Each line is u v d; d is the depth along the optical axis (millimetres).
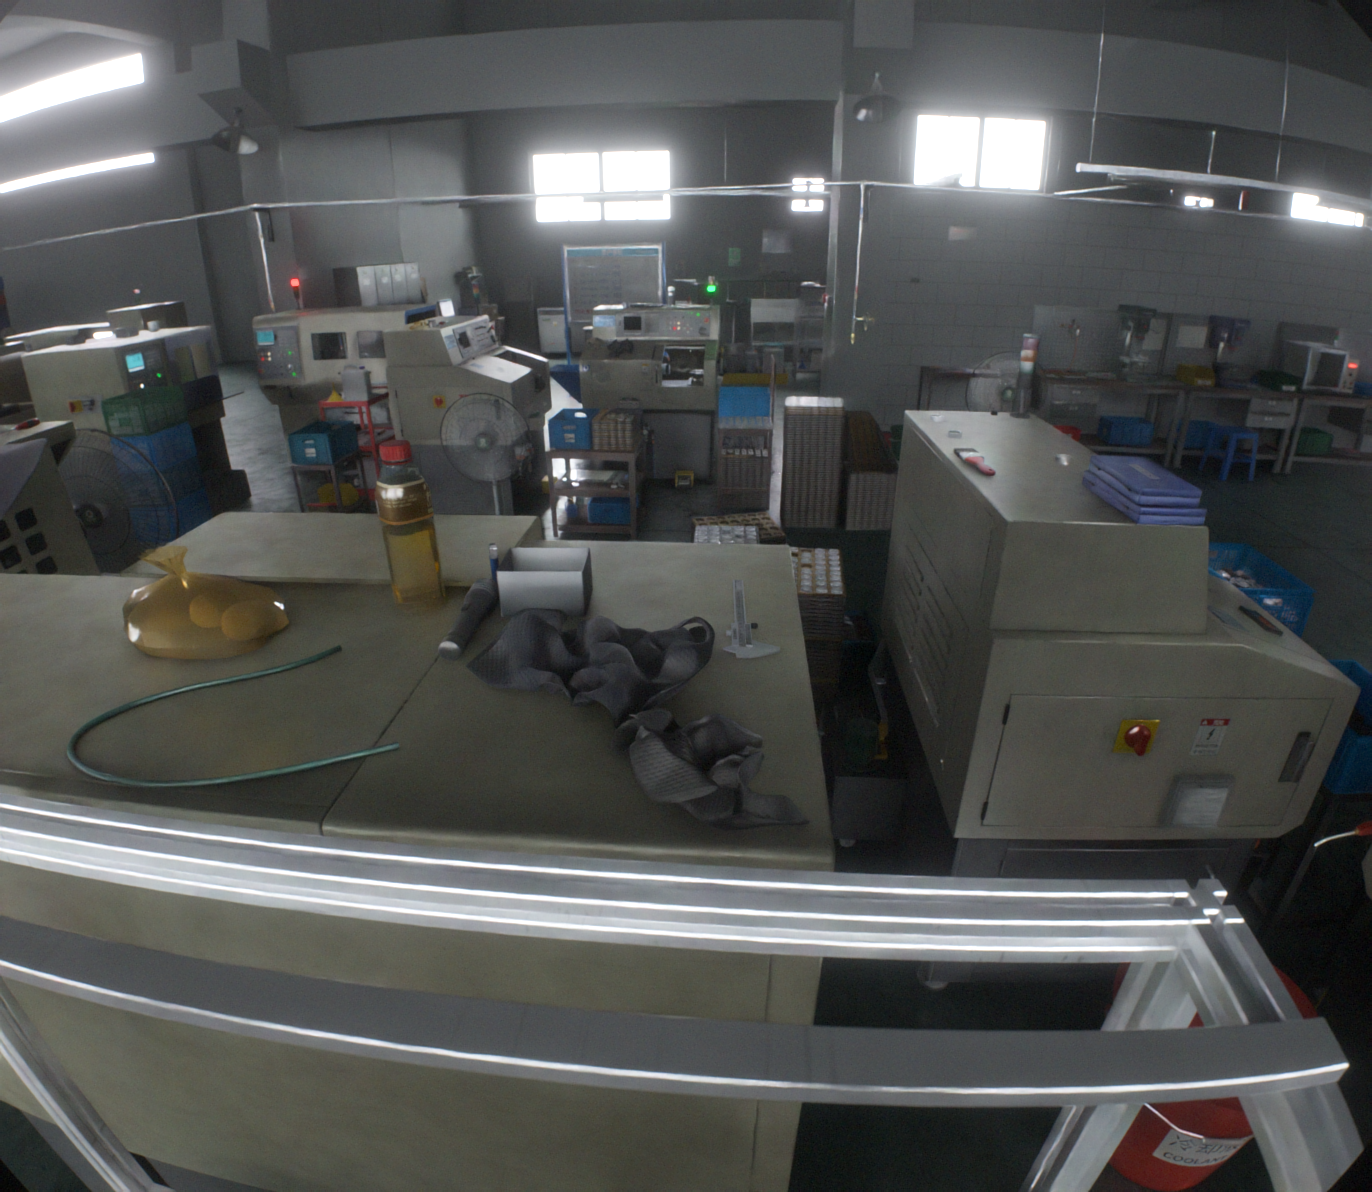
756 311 13525
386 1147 925
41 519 2083
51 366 5308
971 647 1712
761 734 801
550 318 13755
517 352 6086
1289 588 2554
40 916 798
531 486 6062
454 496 5588
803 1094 362
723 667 928
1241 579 2749
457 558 1206
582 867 517
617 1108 828
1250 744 1624
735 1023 392
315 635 1013
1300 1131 319
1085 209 6711
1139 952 470
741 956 698
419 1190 973
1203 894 476
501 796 715
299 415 7029
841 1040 381
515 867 518
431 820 684
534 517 1383
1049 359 7294
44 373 5336
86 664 939
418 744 790
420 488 1006
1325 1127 323
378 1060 831
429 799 711
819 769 747
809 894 502
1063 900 487
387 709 850
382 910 514
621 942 504
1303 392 6701
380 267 8894
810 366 11634
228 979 408
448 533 1310
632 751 704
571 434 5162
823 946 488
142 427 5064
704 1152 857
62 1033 917
